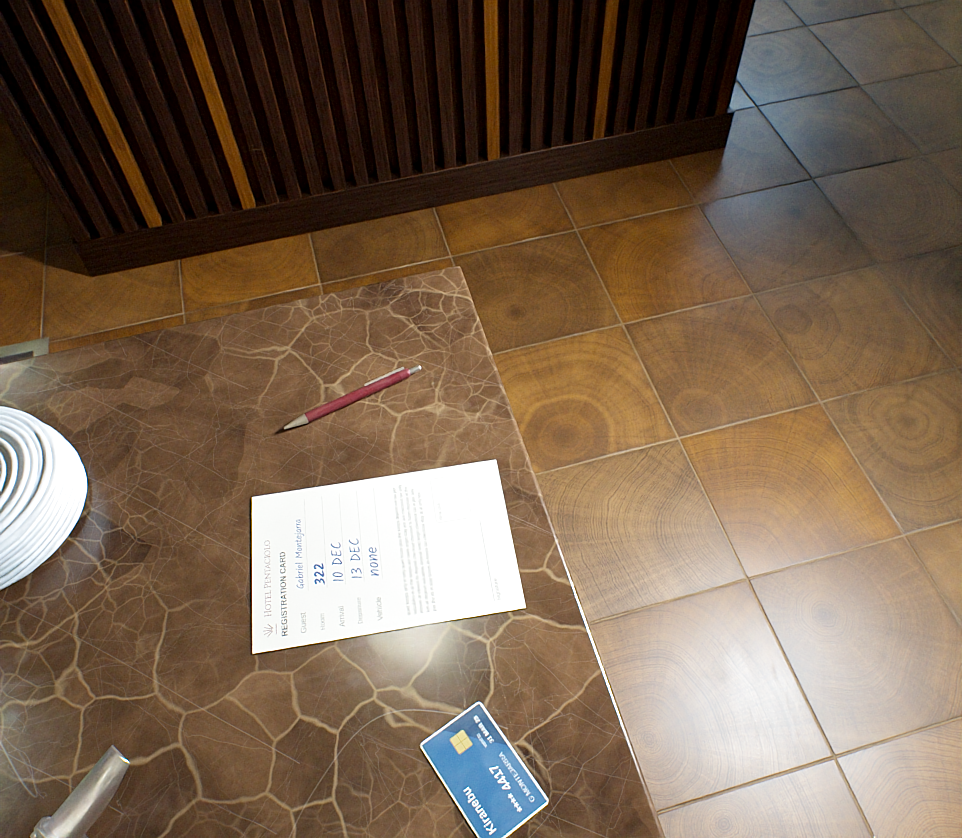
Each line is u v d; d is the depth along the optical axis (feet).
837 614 4.846
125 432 2.517
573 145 6.793
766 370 5.872
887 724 4.490
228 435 2.502
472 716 2.013
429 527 2.305
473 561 2.244
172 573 2.249
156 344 2.713
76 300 6.419
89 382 2.630
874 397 5.717
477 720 2.007
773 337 6.041
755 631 4.800
